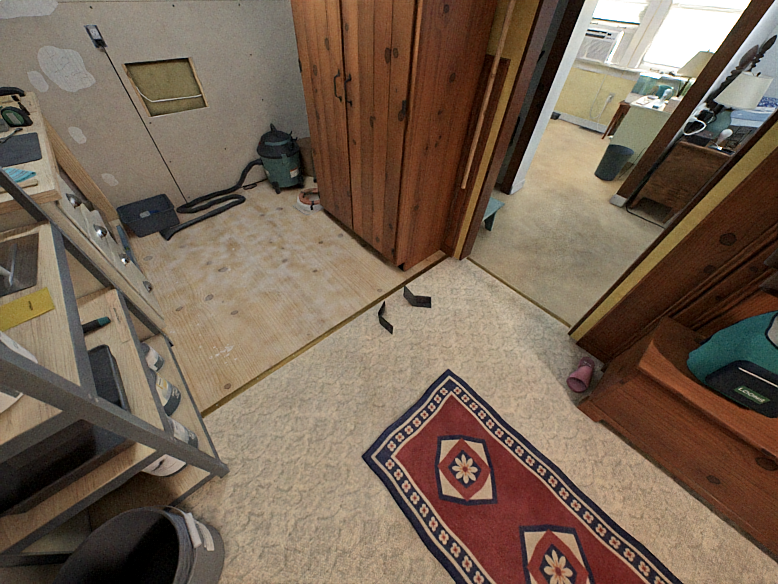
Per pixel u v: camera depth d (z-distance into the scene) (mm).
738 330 924
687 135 2312
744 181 909
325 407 1353
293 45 2249
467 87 1333
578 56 3790
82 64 1617
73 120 1717
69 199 1101
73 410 566
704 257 1066
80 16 1520
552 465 1223
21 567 710
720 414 951
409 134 1265
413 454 1233
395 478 1168
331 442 1255
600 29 3534
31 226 920
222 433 1258
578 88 4008
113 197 2054
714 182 968
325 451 1230
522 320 1749
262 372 1454
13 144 1120
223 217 2307
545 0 1081
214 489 1124
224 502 1098
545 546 1049
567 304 1852
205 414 1304
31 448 766
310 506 1102
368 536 1051
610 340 1497
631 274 1292
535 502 1137
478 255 2135
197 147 2219
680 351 1111
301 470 1180
